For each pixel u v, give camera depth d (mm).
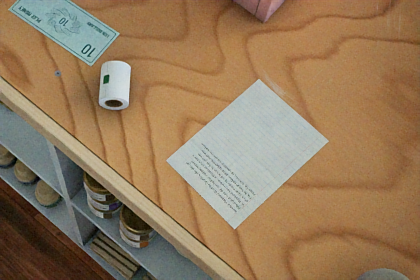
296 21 978
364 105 929
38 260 1845
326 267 846
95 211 1271
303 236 860
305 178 889
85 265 1840
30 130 1365
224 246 855
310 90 937
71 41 964
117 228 1289
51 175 1329
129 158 899
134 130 914
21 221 1885
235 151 902
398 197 880
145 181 886
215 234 860
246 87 939
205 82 942
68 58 955
